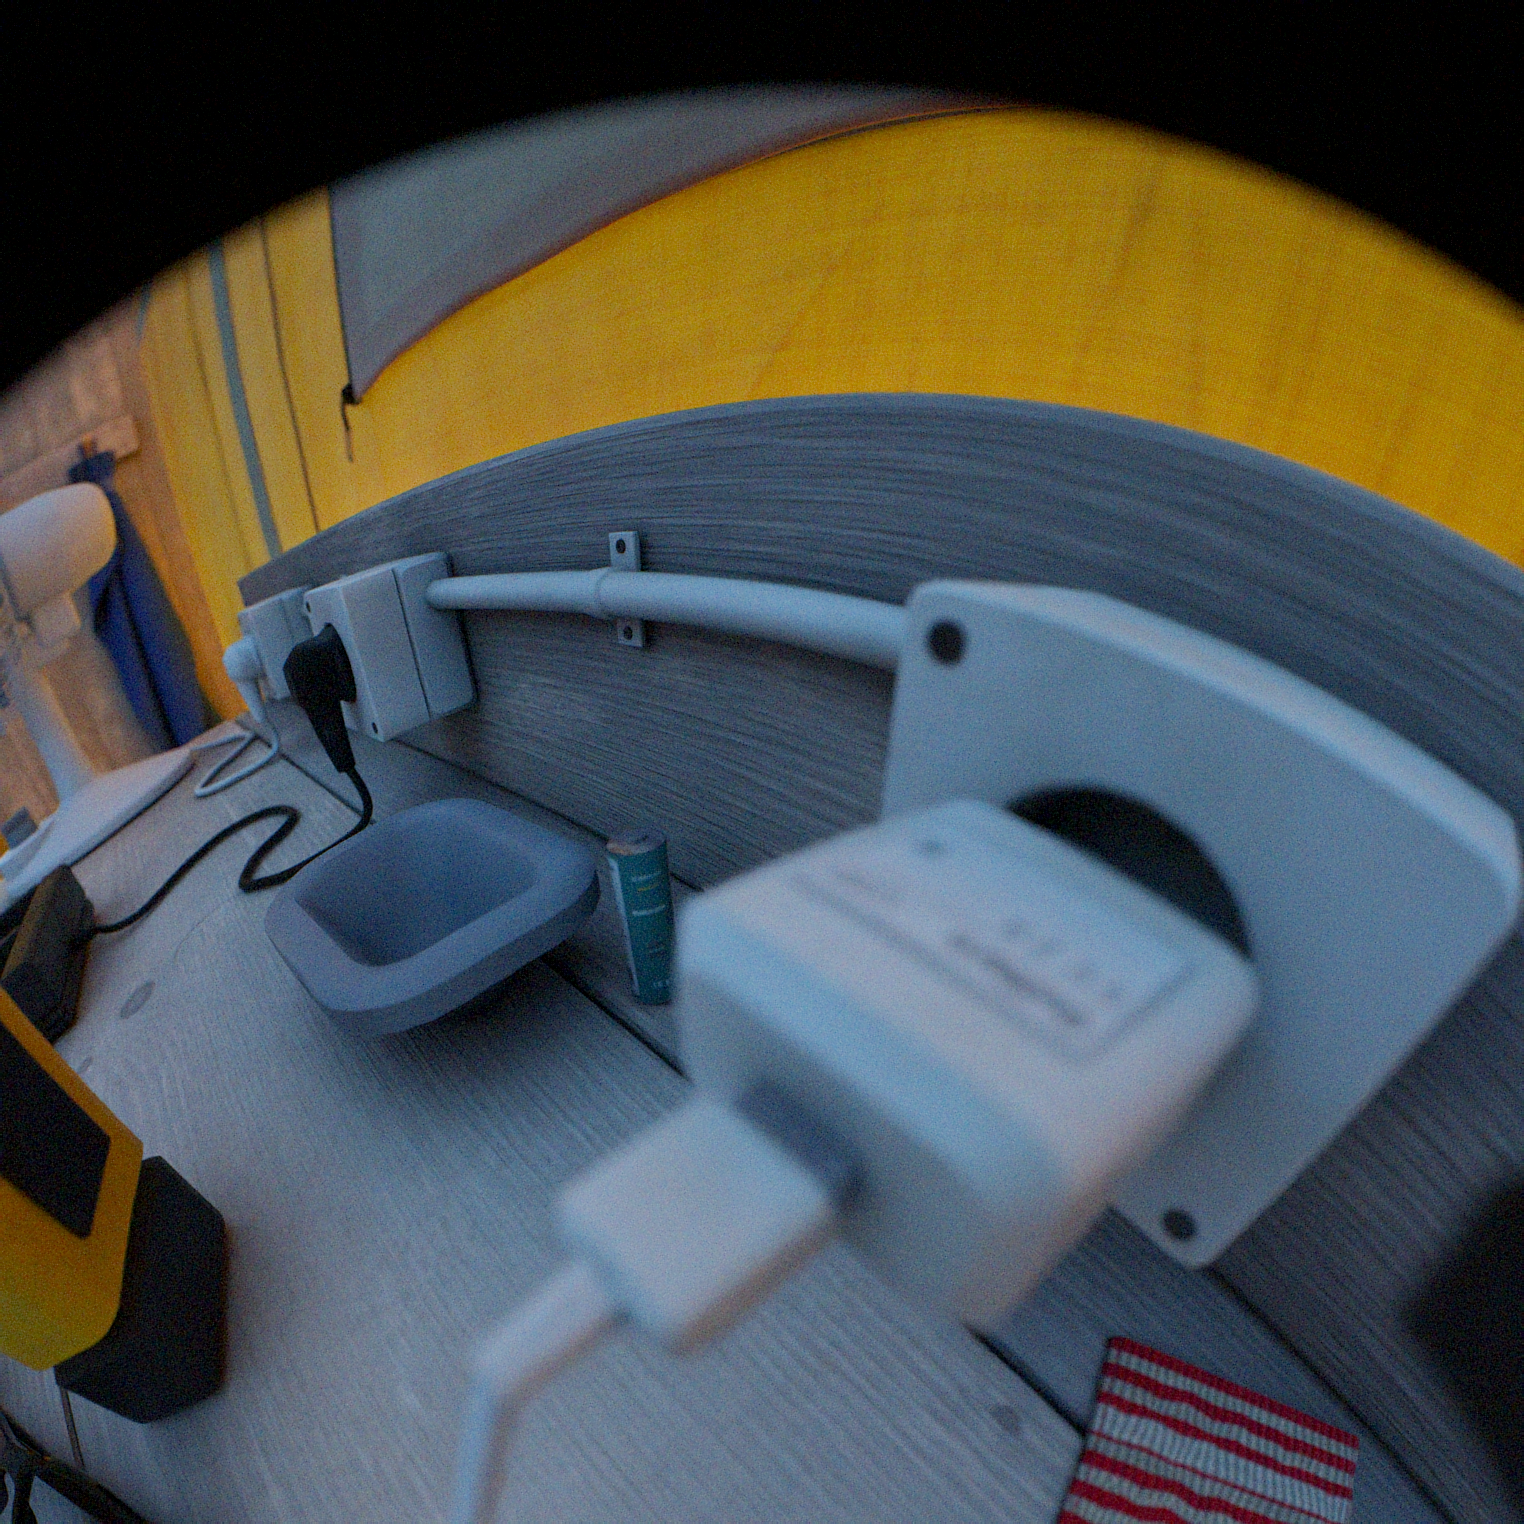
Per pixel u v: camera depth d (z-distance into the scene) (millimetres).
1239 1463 129
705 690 134
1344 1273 117
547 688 171
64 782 250
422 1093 164
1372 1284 113
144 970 198
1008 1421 134
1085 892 55
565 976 192
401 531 141
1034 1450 132
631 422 74
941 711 63
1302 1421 133
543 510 107
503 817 160
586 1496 124
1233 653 53
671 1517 123
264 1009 181
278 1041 174
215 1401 125
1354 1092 59
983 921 51
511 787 236
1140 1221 97
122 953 206
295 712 369
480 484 106
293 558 201
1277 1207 123
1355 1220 109
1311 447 52
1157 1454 129
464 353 111
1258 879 52
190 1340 115
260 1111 161
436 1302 139
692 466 80
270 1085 166
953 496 64
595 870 150
